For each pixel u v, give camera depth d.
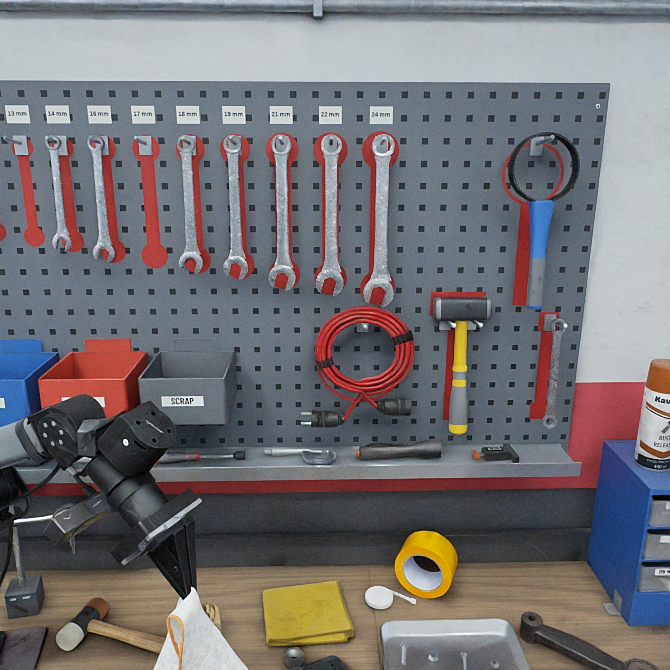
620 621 1.205
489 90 1.092
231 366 1.152
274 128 1.099
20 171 1.108
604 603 1.248
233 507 1.350
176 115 1.089
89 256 1.154
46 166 1.107
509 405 1.263
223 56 1.096
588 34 1.102
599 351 1.272
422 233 1.159
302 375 1.232
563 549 1.369
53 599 1.261
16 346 1.195
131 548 0.750
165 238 1.148
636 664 1.054
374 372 1.235
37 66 1.092
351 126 1.102
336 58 1.102
